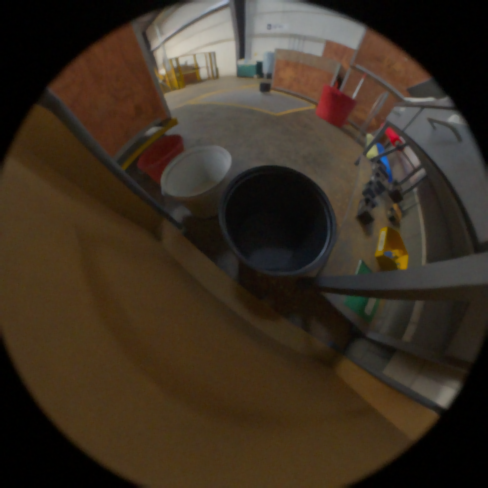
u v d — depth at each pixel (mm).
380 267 464
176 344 154
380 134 270
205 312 352
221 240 672
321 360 513
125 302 135
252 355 275
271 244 664
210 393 94
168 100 1323
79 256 81
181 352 144
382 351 243
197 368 132
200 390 91
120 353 60
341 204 709
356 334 545
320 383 231
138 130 443
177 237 627
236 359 219
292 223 647
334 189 727
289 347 533
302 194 464
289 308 619
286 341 547
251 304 579
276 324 563
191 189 704
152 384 57
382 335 292
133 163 808
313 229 491
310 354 526
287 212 621
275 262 650
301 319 608
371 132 772
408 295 74
